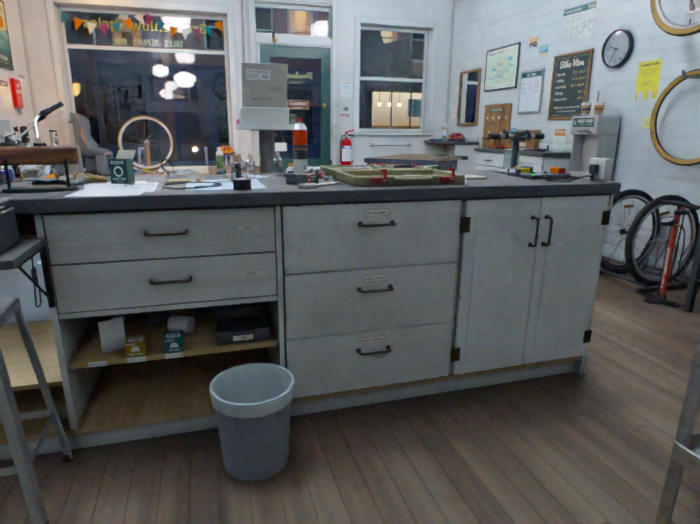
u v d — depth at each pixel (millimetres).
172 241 1513
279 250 1620
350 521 1348
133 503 1403
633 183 3949
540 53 4915
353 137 6582
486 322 1926
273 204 1549
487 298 1896
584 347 2120
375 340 1805
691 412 891
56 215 1401
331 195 1595
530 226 1870
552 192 1840
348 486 1482
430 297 1825
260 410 1409
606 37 4103
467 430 1766
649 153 3784
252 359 2087
